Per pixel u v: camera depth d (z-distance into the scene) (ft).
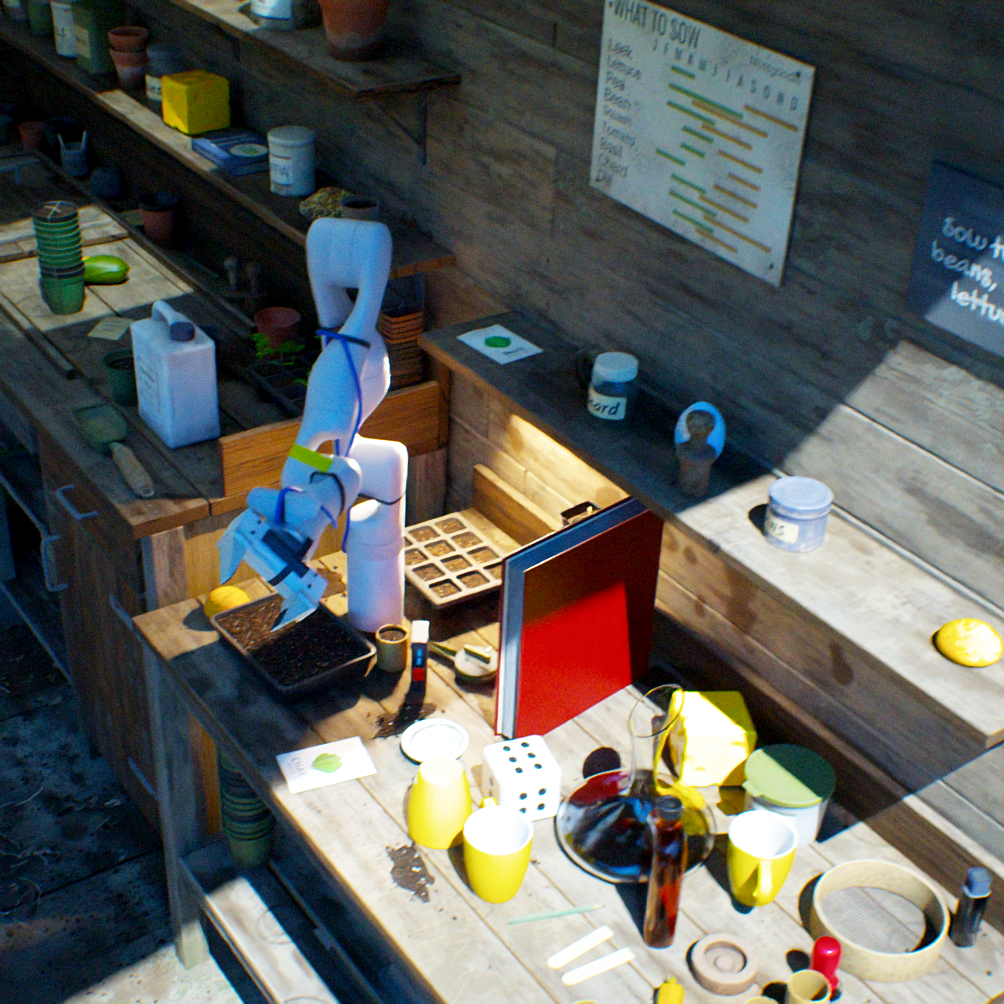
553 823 7.207
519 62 8.003
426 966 6.451
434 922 6.658
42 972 9.632
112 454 9.227
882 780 7.112
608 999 6.347
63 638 11.765
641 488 7.114
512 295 8.678
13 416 10.185
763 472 7.283
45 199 12.435
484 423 9.323
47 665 12.208
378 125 9.352
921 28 5.852
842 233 6.482
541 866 6.970
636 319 7.808
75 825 10.730
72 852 10.518
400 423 9.363
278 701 7.866
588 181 7.812
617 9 7.222
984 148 5.775
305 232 9.191
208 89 10.464
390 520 7.995
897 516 6.689
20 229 11.896
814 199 6.559
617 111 7.432
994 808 6.703
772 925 6.731
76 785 11.079
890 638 6.210
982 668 6.068
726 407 7.424
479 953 6.523
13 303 10.946
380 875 6.877
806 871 7.015
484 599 8.612
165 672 8.398
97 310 10.897
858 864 6.855
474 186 8.676
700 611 8.061
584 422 7.624
